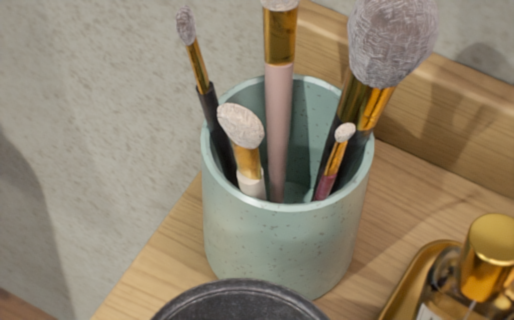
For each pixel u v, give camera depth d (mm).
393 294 520
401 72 420
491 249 427
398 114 572
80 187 911
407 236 560
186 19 419
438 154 579
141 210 881
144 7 660
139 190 855
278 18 463
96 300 1101
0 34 784
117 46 710
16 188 989
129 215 901
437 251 545
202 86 450
